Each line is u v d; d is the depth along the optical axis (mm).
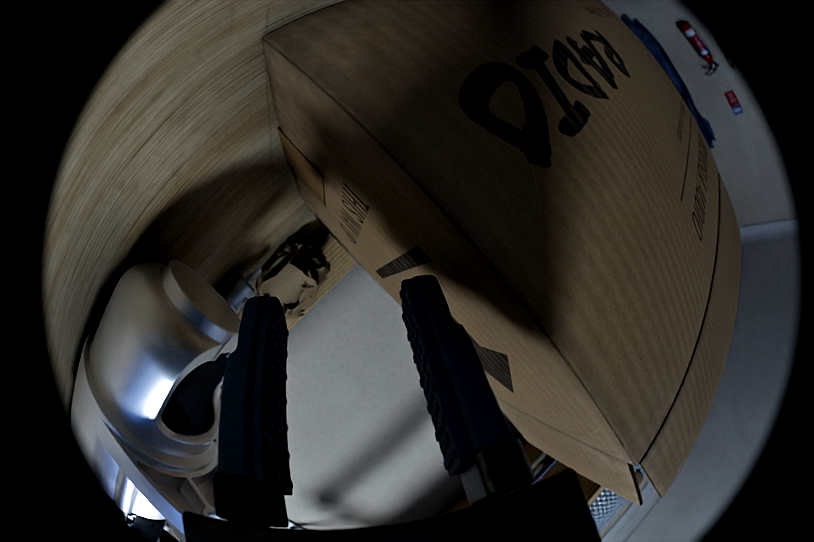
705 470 506
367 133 67
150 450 58
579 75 93
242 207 156
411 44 70
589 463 150
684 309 107
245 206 159
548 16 94
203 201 112
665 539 401
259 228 208
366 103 66
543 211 79
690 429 112
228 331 98
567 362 80
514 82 80
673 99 138
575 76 92
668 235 104
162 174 71
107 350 55
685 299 108
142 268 78
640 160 100
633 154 98
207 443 90
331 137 84
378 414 442
